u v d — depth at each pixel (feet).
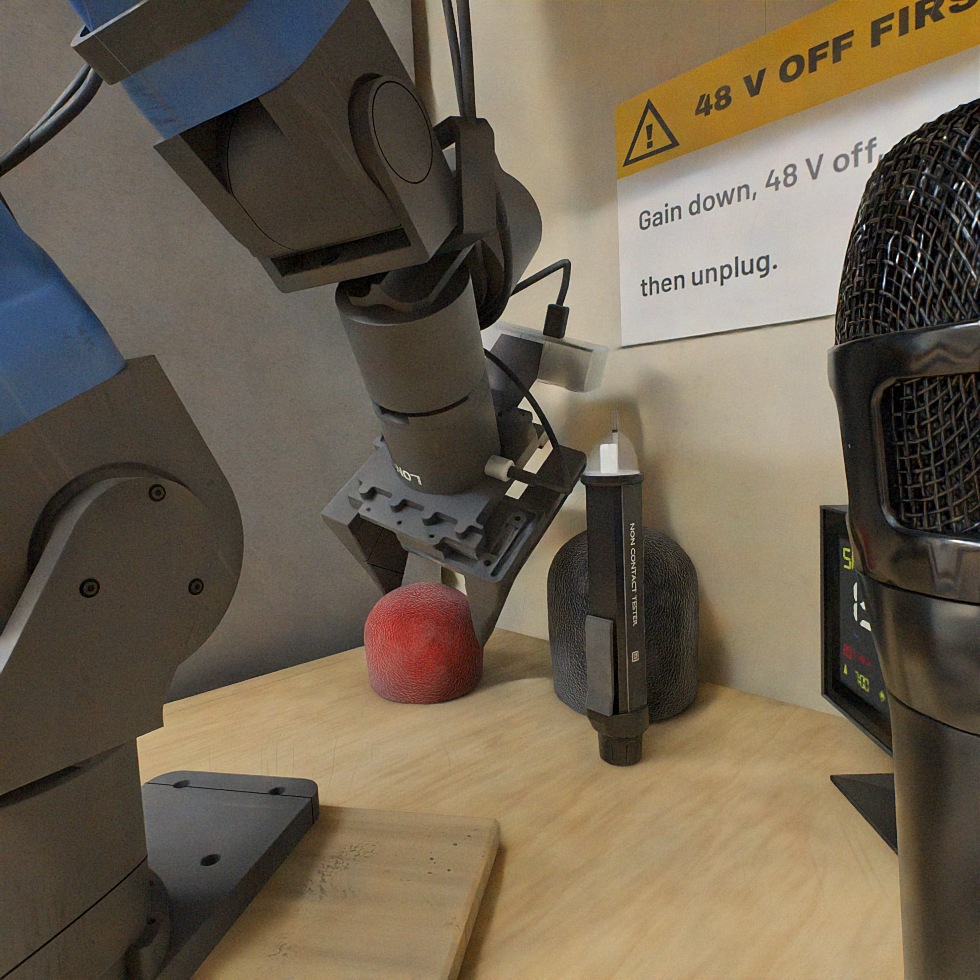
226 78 0.641
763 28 1.148
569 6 1.435
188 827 0.738
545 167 1.522
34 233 1.171
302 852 0.737
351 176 0.701
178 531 0.508
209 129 0.746
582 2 1.410
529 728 1.098
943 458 0.264
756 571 1.243
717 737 1.036
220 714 1.213
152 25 0.605
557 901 0.692
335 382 1.586
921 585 0.275
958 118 0.258
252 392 1.448
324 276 0.869
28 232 1.165
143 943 0.529
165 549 0.499
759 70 1.151
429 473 1.060
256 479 1.459
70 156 1.205
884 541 0.288
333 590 1.597
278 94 0.637
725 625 1.298
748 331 1.214
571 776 0.940
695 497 1.321
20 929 0.450
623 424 1.429
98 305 1.242
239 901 0.642
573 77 1.444
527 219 1.053
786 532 1.196
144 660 0.486
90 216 1.229
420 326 0.853
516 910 0.682
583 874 0.732
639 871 0.733
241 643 1.446
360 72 0.712
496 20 1.591
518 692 1.251
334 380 1.584
